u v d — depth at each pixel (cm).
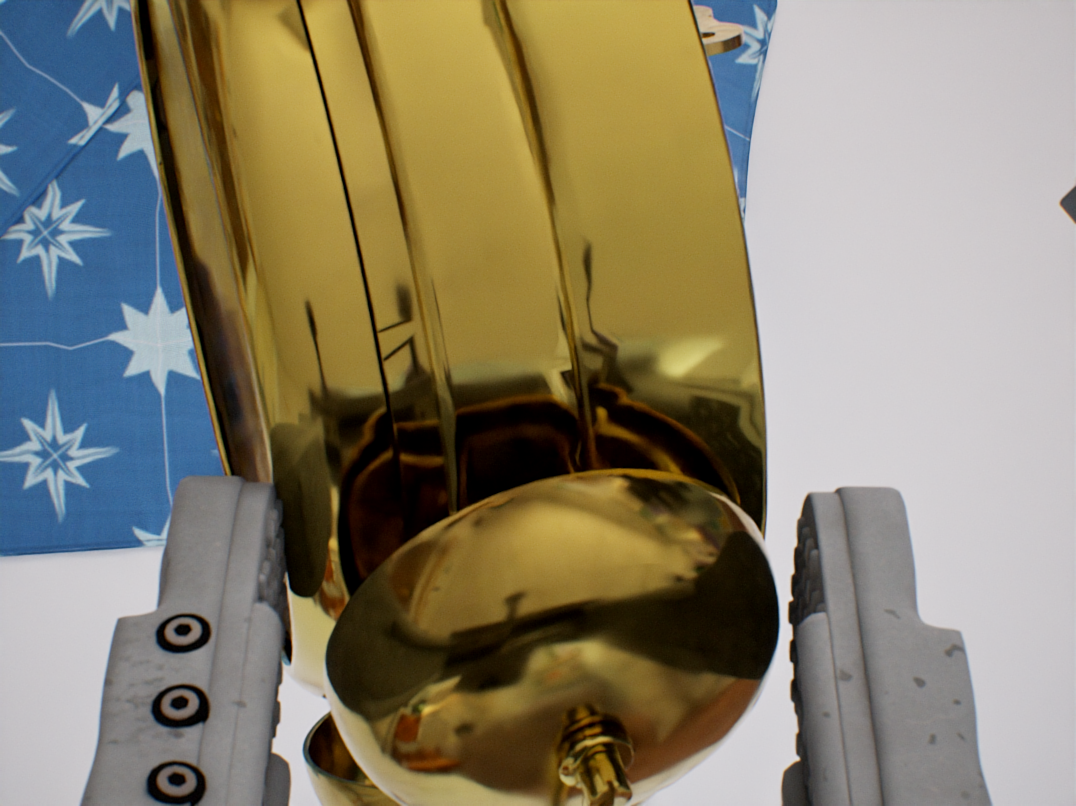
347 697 27.4
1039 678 65.8
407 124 27.2
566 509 26.5
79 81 68.7
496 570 26.3
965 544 66.4
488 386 27.6
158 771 24.1
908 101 68.3
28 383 67.7
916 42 68.5
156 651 25.4
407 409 27.7
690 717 28.0
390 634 26.7
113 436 67.4
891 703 25.0
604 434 28.1
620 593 26.4
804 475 66.8
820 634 26.0
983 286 67.4
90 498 67.2
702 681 27.6
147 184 68.4
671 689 27.4
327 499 28.0
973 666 65.9
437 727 27.0
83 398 67.6
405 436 27.8
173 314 67.8
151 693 24.9
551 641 26.4
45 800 66.3
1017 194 67.8
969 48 68.4
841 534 27.1
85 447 67.4
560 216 27.3
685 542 26.9
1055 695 65.7
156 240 68.2
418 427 27.8
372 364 27.5
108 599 67.0
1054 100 68.1
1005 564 66.3
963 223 67.7
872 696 25.1
